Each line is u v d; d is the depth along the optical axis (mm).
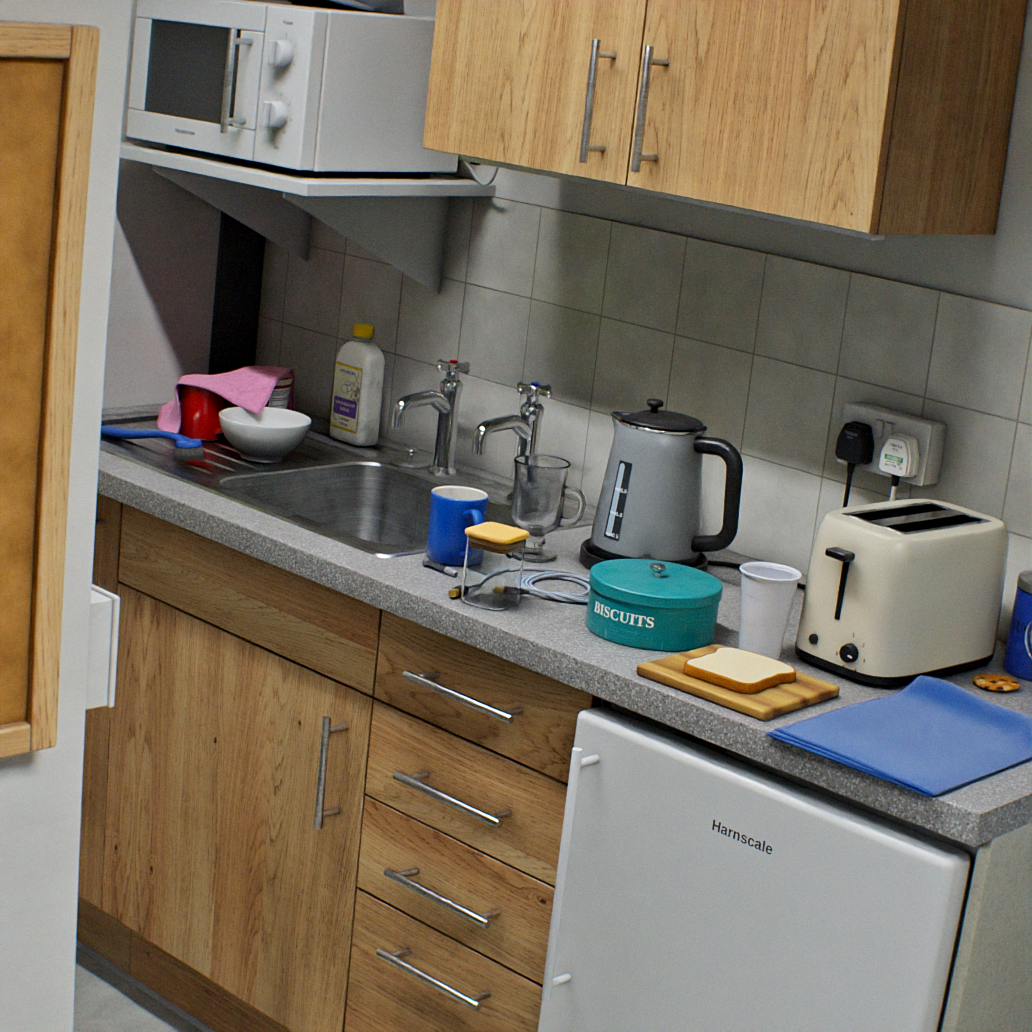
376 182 3220
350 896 2967
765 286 3030
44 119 1324
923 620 2558
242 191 3575
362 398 3509
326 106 3149
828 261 2958
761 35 2624
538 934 2711
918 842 2253
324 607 2934
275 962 3107
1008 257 2754
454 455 3404
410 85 3260
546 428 3362
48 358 1368
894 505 2690
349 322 3660
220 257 3734
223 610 3095
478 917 2726
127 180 3549
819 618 2599
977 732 2417
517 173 3357
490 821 2686
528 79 2909
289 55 3118
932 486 2869
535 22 2888
